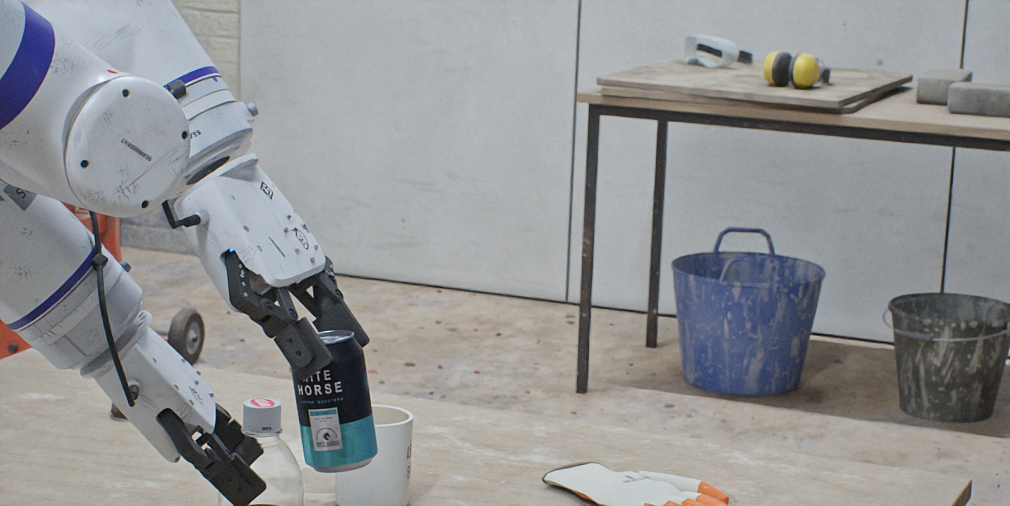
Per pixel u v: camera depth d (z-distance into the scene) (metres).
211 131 1.768
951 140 5.232
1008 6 6.004
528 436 2.661
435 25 6.610
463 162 6.665
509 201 6.636
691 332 5.751
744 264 5.991
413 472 2.510
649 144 6.443
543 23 6.487
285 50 6.805
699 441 2.667
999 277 6.156
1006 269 6.145
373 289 6.745
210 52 6.933
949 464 5.231
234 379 2.858
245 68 6.866
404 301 6.609
